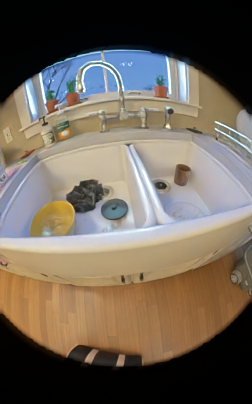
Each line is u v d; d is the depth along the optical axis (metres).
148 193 0.284
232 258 0.801
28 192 0.419
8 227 0.282
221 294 0.607
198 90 0.343
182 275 0.840
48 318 0.605
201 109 0.454
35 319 0.562
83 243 0.191
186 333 0.461
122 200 0.547
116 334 0.556
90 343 0.482
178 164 0.573
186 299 0.687
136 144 0.508
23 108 0.339
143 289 0.815
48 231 0.459
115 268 0.281
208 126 0.540
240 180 0.258
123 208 0.515
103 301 0.768
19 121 0.400
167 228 0.195
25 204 0.395
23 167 0.389
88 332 0.562
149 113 0.520
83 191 0.542
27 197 0.411
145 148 0.530
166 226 0.198
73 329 0.568
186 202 0.488
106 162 0.572
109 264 0.249
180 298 0.707
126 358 0.334
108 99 0.425
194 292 0.711
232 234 0.253
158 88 0.391
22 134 0.475
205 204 0.495
